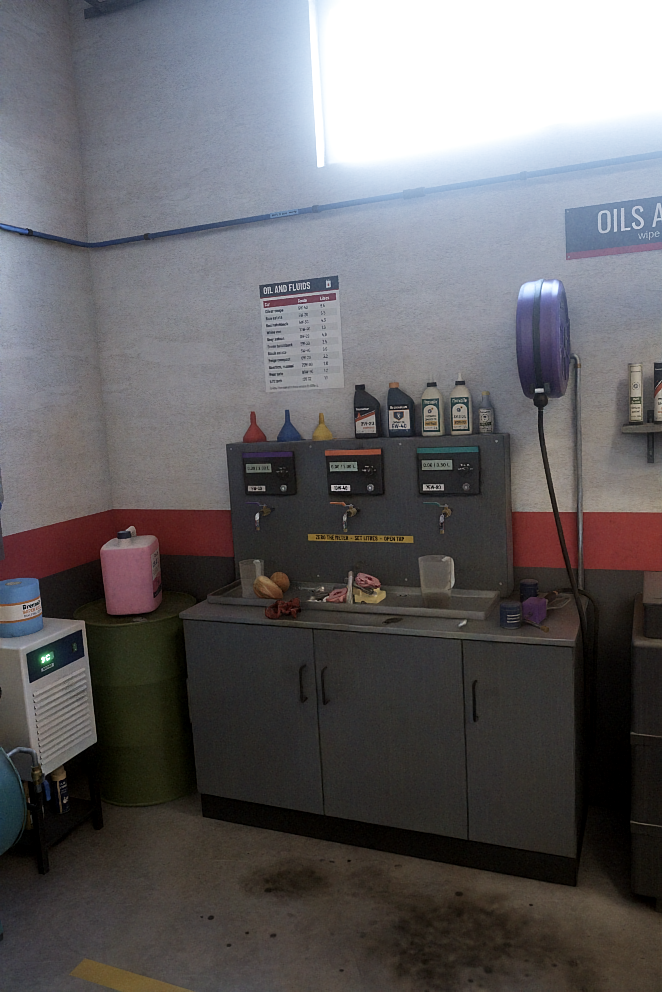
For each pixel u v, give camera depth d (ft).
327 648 10.011
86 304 12.967
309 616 10.286
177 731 11.817
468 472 10.413
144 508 13.335
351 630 9.810
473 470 10.406
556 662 8.866
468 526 10.629
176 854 10.411
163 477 13.088
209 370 12.443
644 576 9.409
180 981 8.092
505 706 9.180
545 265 10.215
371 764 10.000
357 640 9.825
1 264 11.260
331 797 10.309
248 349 12.115
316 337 11.628
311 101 11.146
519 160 10.154
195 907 9.285
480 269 10.552
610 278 9.926
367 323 11.293
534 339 8.875
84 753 12.891
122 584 11.732
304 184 11.368
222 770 10.955
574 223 9.988
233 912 9.155
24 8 11.646
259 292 11.902
